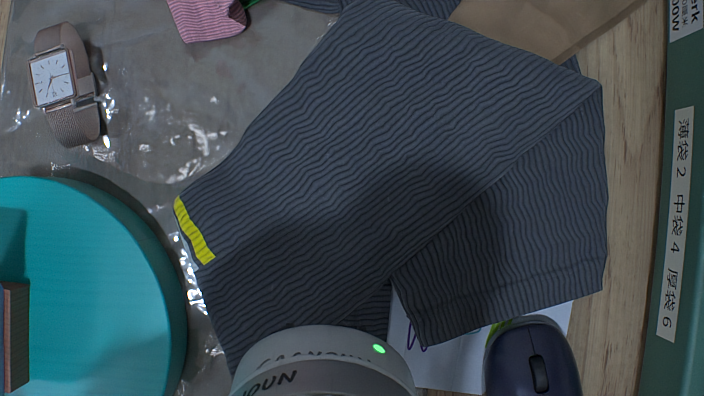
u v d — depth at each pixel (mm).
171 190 331
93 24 330
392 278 324
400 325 333
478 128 310
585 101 325
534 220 328
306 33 332
